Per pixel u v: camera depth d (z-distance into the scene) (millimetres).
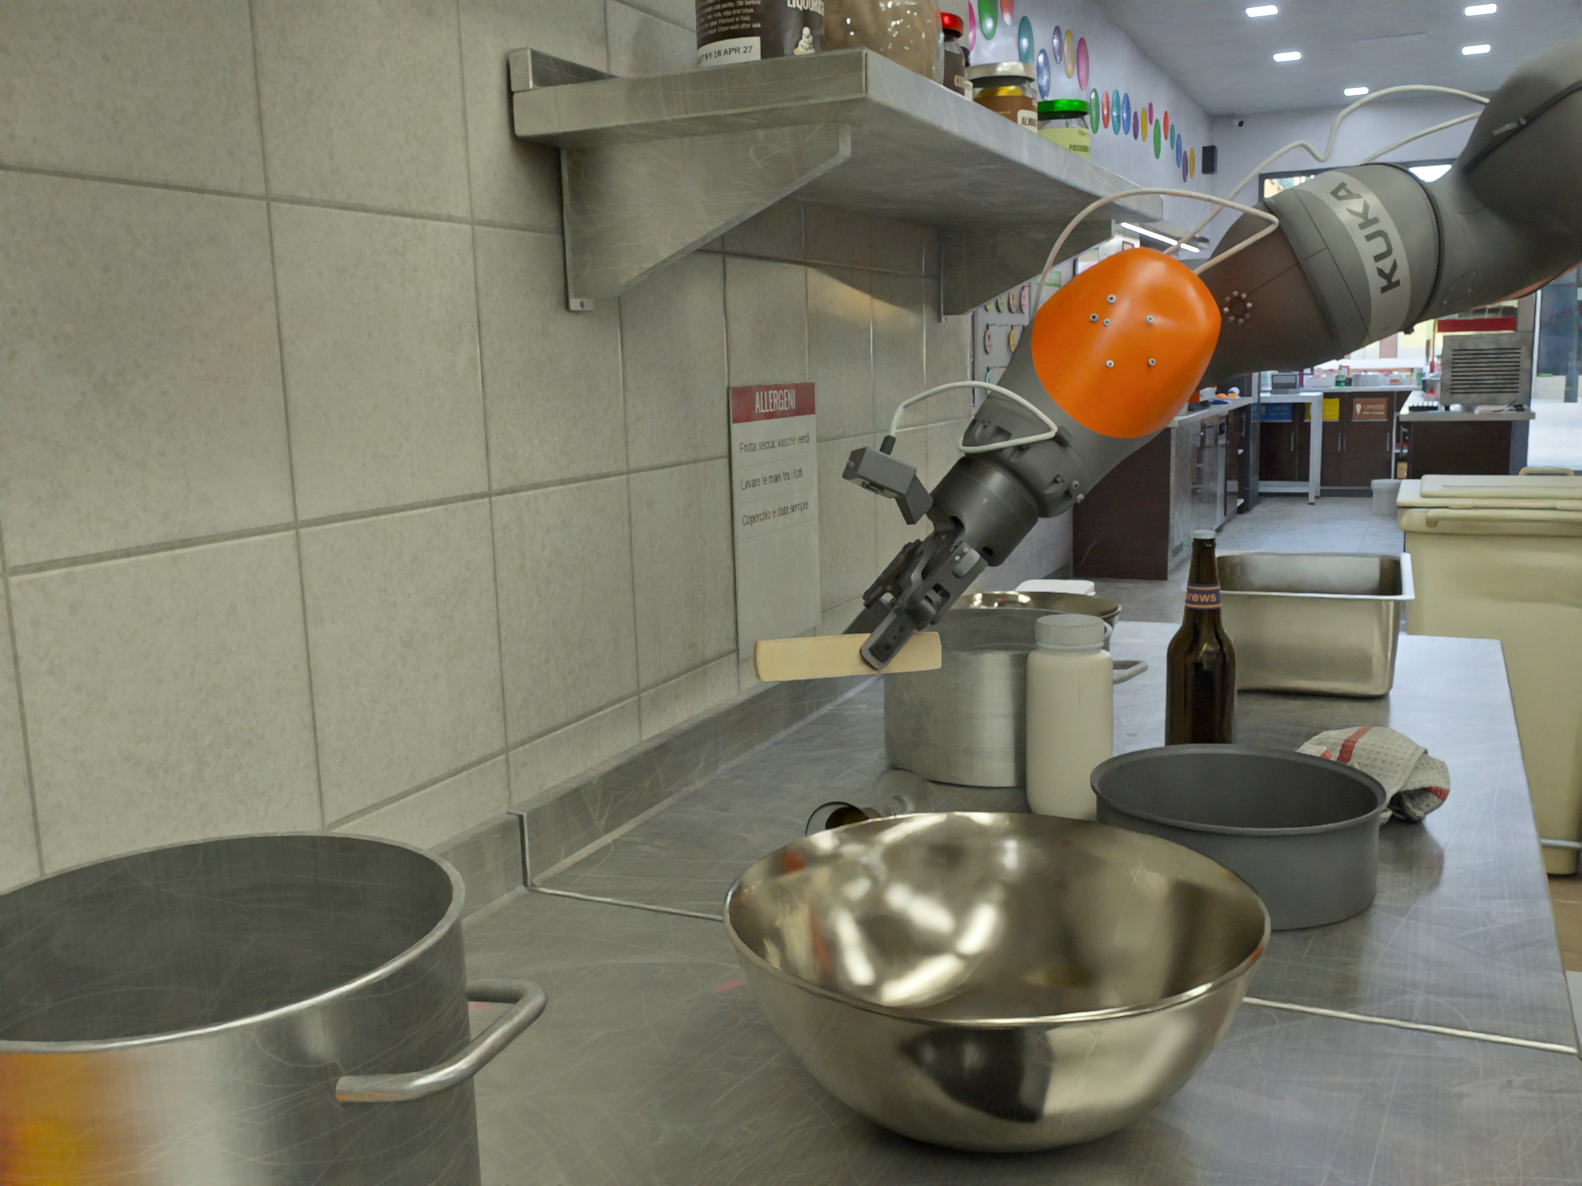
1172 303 1002
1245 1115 730
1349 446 11749
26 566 714
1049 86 7200
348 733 932
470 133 1021
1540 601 3253
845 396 1686
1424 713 1504
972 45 6029
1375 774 1158
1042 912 865
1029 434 1003
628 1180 688
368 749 951
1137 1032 622
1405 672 1692
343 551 921
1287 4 8197
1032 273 1918
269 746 869
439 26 985
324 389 899
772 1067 794
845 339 1678
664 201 1091
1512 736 1407
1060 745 1170
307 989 648
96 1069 443
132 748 777
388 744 969
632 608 1257
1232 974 647
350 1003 480
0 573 701
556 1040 833
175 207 788
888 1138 718
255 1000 647
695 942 968
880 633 989
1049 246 1903
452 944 537
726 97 982
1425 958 908
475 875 1019
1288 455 11962
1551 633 3258
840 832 862
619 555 1233
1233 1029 822
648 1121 741
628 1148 716
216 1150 457
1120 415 1006
